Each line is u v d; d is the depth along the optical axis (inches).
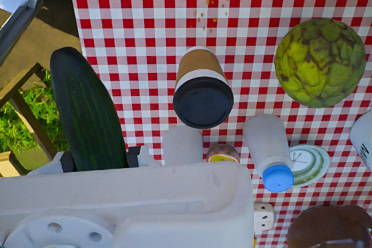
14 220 7.85
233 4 17.14
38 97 55.18
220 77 15.82
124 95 20.18
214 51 18.66
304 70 15.55
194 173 8.81
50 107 56.03
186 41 18.26
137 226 6.65
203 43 18.36
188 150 20.33
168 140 21.26
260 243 29.80
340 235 24.02
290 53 15.97
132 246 6.76
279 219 27.84
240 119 21.53
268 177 18.59
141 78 19.53
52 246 7.05
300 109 21.21
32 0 40.48
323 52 15.24
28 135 58.25
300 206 26.92
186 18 17.50
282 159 19.10
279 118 21.42
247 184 8.03
